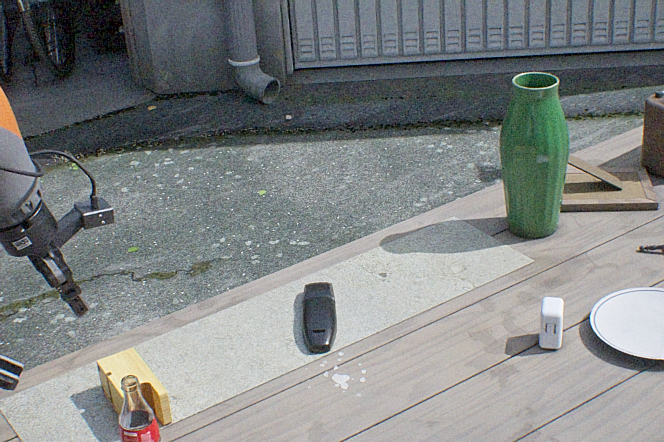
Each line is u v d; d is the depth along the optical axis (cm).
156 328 184.3
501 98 446.5
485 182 382.6
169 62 467.4
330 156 409.4
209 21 458.5
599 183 215.2
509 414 158.5
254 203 380.8
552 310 168.4
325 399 164.5
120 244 362.1
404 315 182.3
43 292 339.0
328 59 482.7
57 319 325.0
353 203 376.0
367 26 475.2
